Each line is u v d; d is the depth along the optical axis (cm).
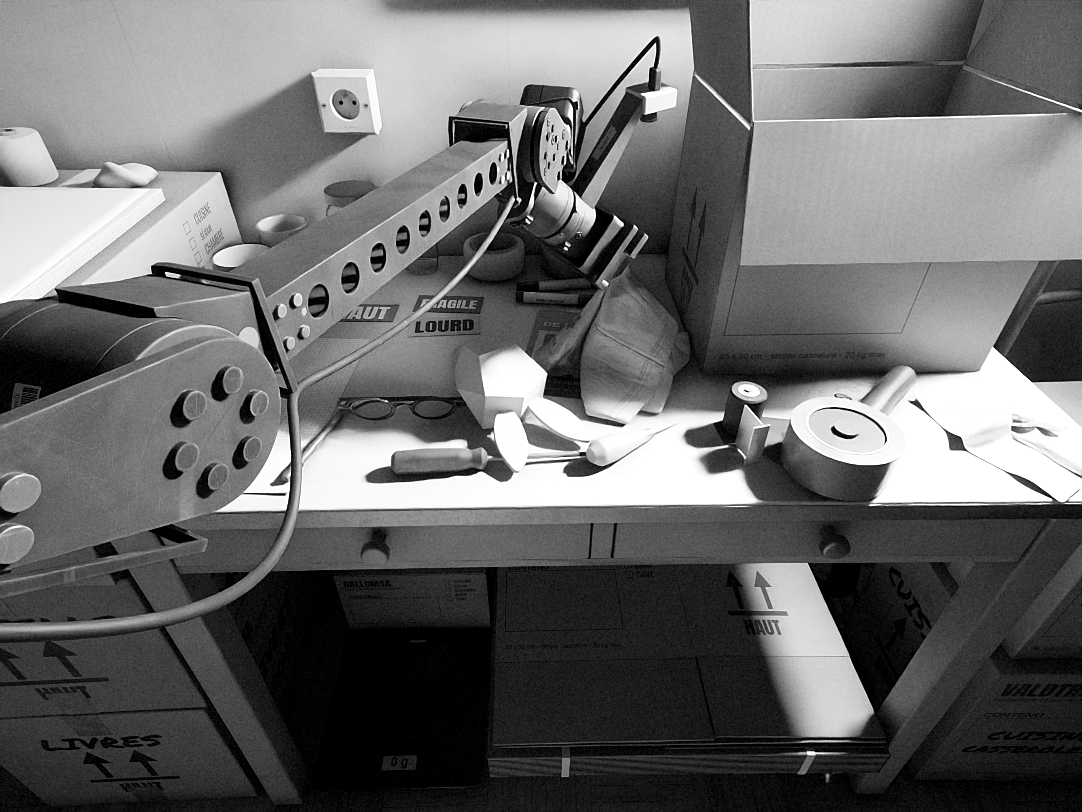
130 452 18.9
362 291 33.0
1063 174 63.9
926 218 64.9
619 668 106.5
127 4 87.8
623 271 71.9
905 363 80.1
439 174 40.5
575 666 106.8
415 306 94.5
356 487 64.8
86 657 84.8
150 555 20.2
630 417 72.2
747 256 65.7
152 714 93.9
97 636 16.5
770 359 79.3
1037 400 76.4
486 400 68.2
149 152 99.5
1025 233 65.5
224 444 22.4
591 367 77.2
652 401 74.5
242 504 63.0
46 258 70.6
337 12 88.5
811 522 69.3
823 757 99.8
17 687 88.5
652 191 104.4
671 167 102.1
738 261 71.1
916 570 111.5
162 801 112.0
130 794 109.9
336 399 76.4
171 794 110.5
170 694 91.3
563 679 105.0
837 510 63.9
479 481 65.5
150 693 90.9
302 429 72.0
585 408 74.6
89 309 21.7
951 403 73.7
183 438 20.6
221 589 98.0
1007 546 72.2
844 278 72.7
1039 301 91.0
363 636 133.7
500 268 99.1
